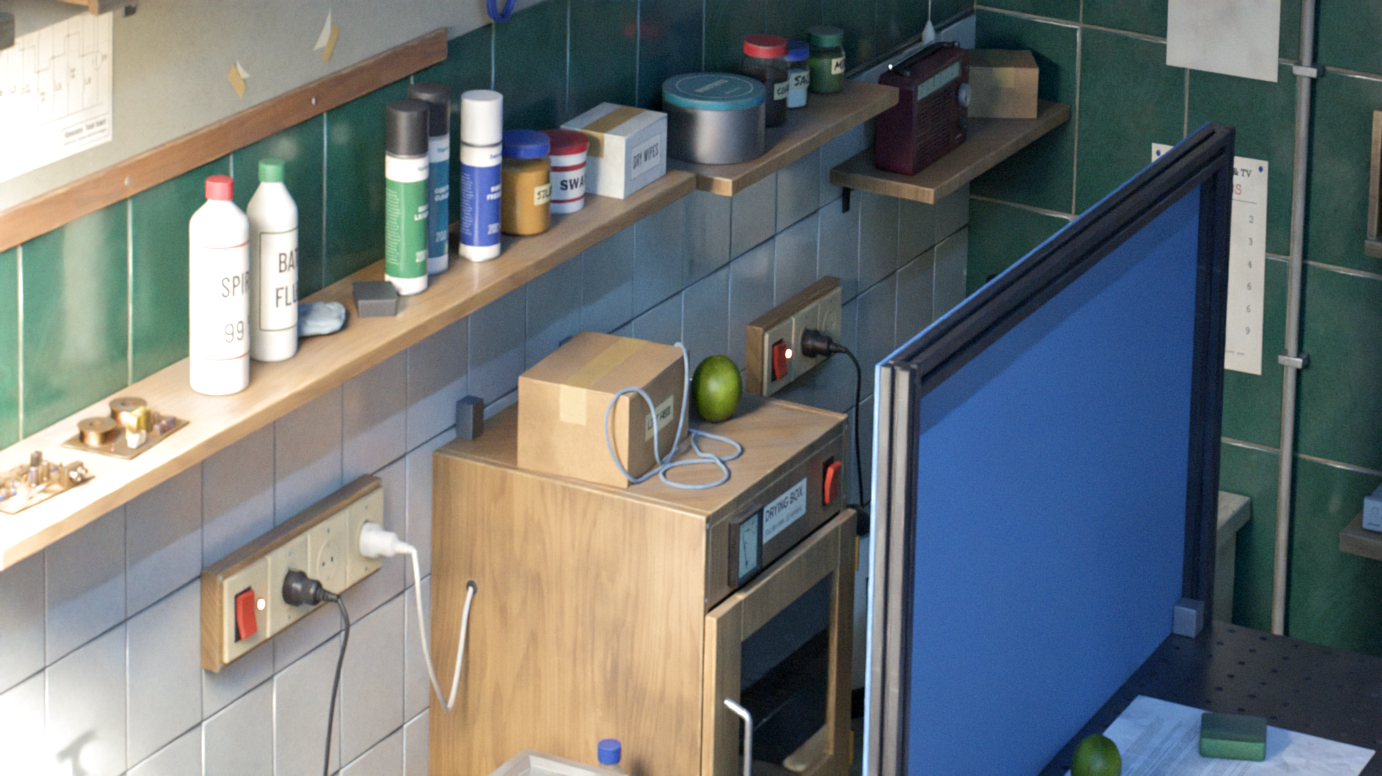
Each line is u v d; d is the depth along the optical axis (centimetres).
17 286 427.5
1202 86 648.2
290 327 458.6
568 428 504.6
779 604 514.2
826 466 527.3
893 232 641.5
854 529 534.0
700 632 498.1
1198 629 590.6
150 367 452.2
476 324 519.3
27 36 424.3
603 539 502.4
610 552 502.2
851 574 534.6
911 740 497.0
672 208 568.0
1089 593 554.5
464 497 510.7
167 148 449.0
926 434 491.5
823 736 540.0
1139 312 562.6
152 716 459.0
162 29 447.6
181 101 452.5
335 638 494.7
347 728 499.5
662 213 565.3
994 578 518.8
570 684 507.8
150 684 457.9
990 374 510.1
